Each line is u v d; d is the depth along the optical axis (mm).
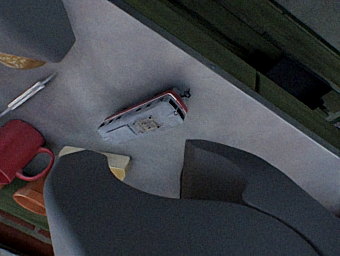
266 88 356
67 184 80
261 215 66
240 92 256
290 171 320
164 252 53
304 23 920
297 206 70
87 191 75
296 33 777
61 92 341
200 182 125
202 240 57
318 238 58
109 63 280
